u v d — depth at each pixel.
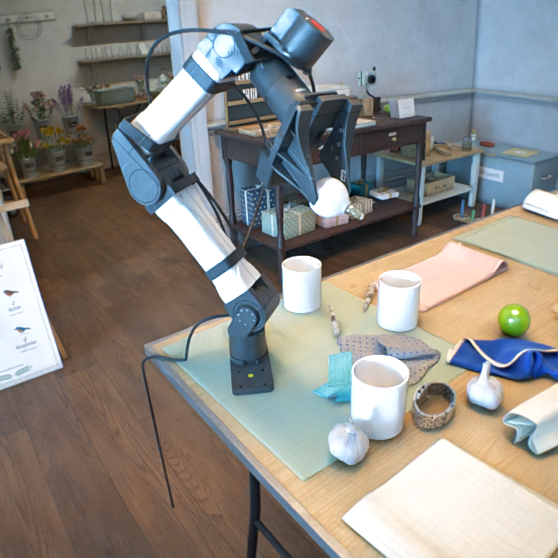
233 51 0.648
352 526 0.585
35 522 1.465
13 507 1.515
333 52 3.268
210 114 2.911
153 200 0.786
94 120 5.452
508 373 0.833
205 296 2.776
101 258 3.323
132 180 0.784
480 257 1.213
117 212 4.198
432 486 0.632
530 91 3.839
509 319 0.897
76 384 2.100
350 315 1.041
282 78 0.649
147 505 1.528
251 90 2.877
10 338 2.080
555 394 0.709
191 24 2.634
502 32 3.867
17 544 1.390
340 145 0.657
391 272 1.003
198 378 0.871
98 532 1.436
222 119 2.961
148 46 5.512
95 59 5.122
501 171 3.814
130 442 1.783
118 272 3.110
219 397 0.823
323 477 0.663
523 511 0.583
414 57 3.716
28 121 5.048
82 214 4.202
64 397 2.023
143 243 3.530
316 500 0.629
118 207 4.323
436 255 1.278
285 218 2.822
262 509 1.504
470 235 1.394
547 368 0.815
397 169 4.014
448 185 3.842
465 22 3.924
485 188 3.980
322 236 2.912
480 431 0.722
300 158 0.633
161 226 3.829
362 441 0.670
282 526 1.445
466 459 0.668
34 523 1.461
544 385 0.805
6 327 2.068
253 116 2.951
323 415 0.774
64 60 5.048
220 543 1.399
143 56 5.301
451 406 0.734
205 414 0.789
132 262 3.239
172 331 2.461
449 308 1.049
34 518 1.478
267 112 3.002
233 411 0.790
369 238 3.434
